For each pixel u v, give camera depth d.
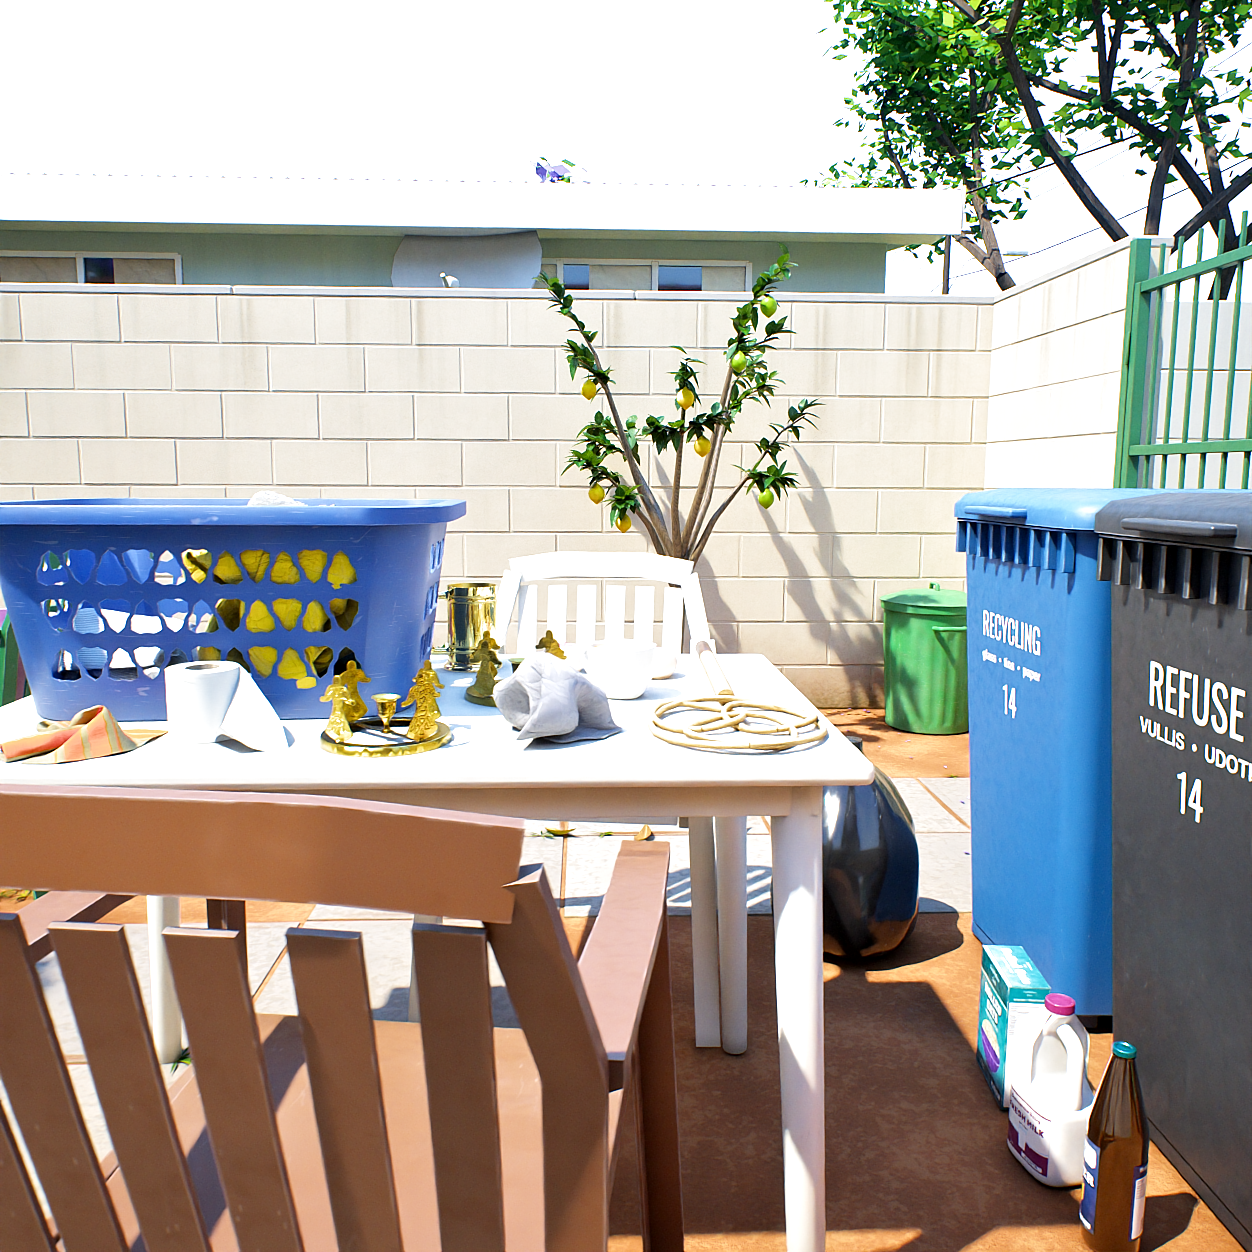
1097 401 3.472
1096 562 1.738
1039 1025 1.510
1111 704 1.652
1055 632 1.836
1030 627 1.930
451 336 4.287
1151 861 1.547
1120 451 3.322
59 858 0.559
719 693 1.377
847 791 2.184
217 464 4.322
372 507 1.206
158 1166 0.637
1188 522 1.350
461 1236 0.661
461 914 0.559
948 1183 1.506
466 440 4.351
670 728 1.235
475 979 0.577
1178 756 1.461
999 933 2.157
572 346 3.695
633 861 1.014
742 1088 1.737
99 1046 0.601
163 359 4.254
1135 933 1.604
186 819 0.549
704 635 2.270
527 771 1.095
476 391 4.322
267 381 4.282
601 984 0.733
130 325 4.229
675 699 1.420
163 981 1.762
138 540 1.217
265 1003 2.001
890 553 4.488
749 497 4.431
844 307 4.334
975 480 4.458
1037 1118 1.496
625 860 1.017
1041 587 1.881
